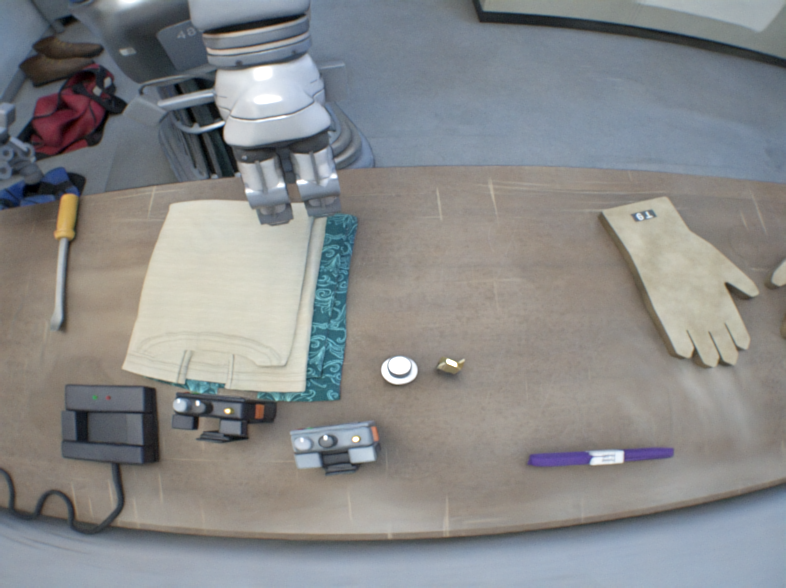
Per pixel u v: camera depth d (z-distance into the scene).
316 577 0.367
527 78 1.487
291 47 0.239
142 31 0.587
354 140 1.197
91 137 1.402
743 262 0.523
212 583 0.334
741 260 0.524
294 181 0.381
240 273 0.495
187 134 0.983
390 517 0.451
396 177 0.548
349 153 1.188
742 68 1.563
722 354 0.476
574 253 0.524
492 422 0.477
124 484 0.456
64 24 1.672
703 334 0.482
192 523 0.446
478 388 0.486
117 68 1.537
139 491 0.454
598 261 0.521
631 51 1.551
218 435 0.382
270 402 0.451
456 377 0.489
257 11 0.211
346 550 0.461
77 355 0.493
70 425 0.437
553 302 0.509
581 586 0.304
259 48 0.231
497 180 0.548
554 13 1.473
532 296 0.511
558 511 0.451
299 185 0.300
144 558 0.384
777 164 1.418
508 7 1.456
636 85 1.495
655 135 1.430
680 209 0.541
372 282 0.515
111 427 0.461
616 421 0.475
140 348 0.469
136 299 0.510
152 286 0.484
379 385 0.487
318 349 0.480
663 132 1.435
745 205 0.545
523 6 1.445
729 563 0.285
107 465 0.461
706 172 1.394
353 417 0.478
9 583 0.245
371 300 0.510
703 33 1.461
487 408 0.480
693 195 0.547
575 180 0.549
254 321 0.484
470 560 0.408
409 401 0.483
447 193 0.543
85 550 0.379
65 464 0.459
